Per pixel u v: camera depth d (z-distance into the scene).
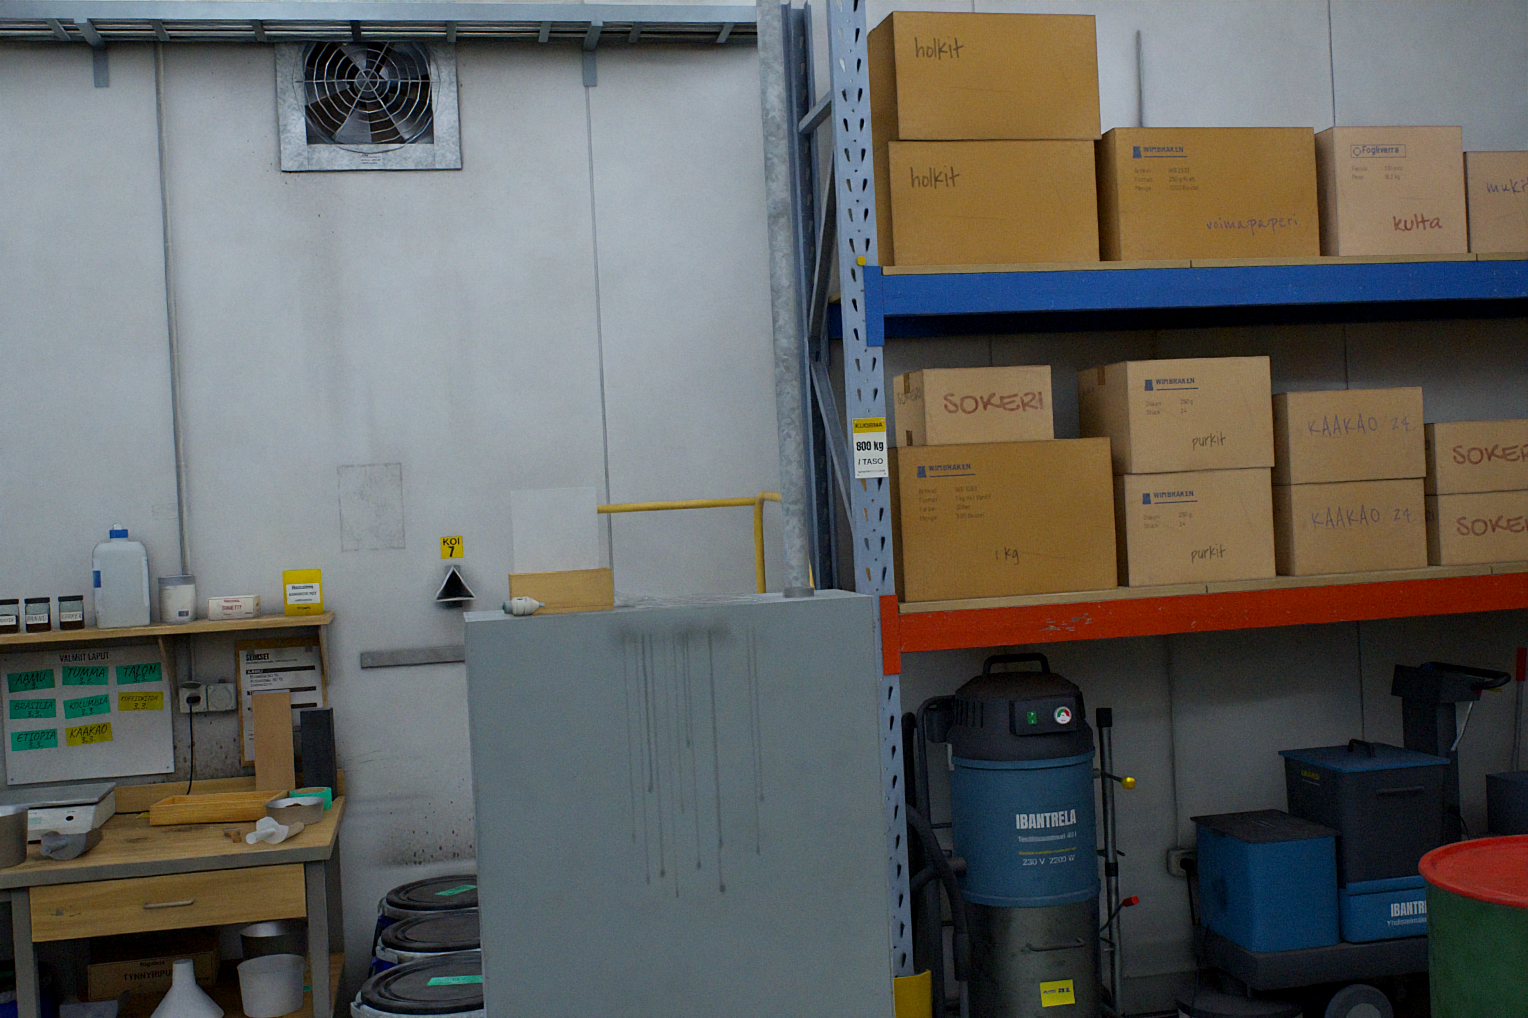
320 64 4.582
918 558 4.242
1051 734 4.376
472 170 4.611
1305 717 5.110
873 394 4.208
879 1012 2.066
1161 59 5.016
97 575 4.217
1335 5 5.130
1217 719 5.053
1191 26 5.035
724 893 2.027
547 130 4.652
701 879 2.022
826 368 4.727
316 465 4.529
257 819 4.174
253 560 4.496
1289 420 4.503
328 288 4.535
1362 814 4.582
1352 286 4.423
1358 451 4.536
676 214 4.724
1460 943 2.872
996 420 4.364
